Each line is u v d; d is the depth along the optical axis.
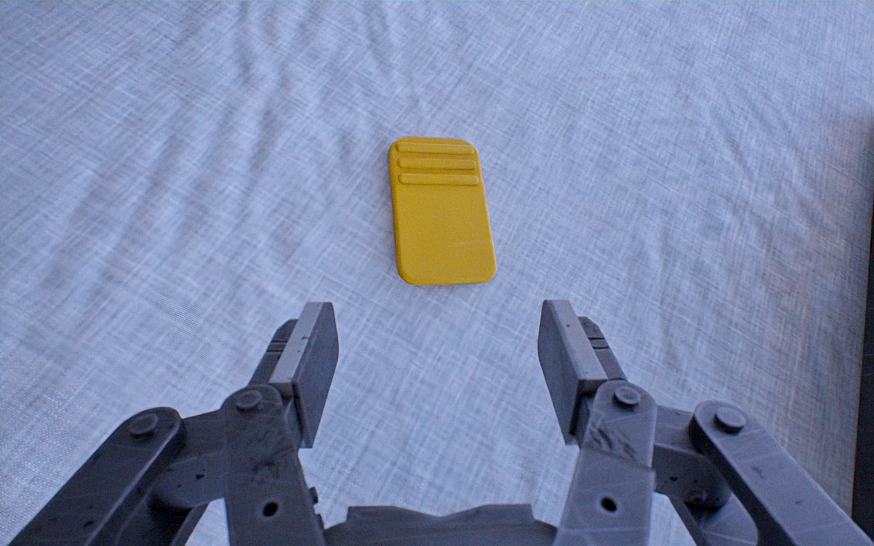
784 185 0.337
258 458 0.080
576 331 0.115
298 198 0.250
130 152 0.240
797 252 0.315
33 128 0.233
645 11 0.378
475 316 0.247
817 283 0.309
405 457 0.214
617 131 0.321
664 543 0.225
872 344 0.290
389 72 0.296
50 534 0.068
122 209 0.228
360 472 0.208
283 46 0.286
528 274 0.264
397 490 0.208
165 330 0.212
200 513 0.095
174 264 0.224
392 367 0.228
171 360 0.208
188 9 0.281
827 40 0.420
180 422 0.088
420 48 0.310
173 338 0.211
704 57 0.372
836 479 0.258
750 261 0.303
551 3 0.356
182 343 0.212
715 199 0.317
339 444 0.210
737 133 0.347
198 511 0.094
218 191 0.242
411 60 0.304
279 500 0.068
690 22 0.385
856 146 0.372
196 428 0.093
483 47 0.323
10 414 0.188
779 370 0.277
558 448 0.231
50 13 0.259
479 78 0.311
